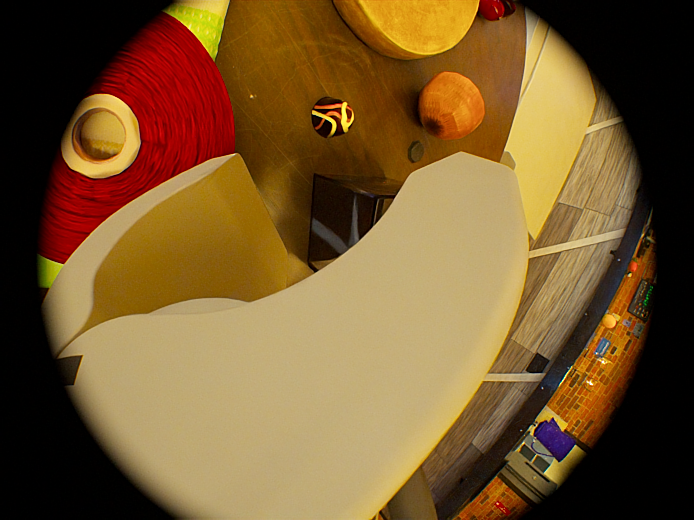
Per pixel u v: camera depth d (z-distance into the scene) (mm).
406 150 246
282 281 132
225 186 89
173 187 75
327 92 185
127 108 101
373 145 224
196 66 111
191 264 80
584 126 648
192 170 89
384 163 238
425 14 167
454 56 230
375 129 219
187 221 76
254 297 111
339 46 175
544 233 1569
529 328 1498
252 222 107
